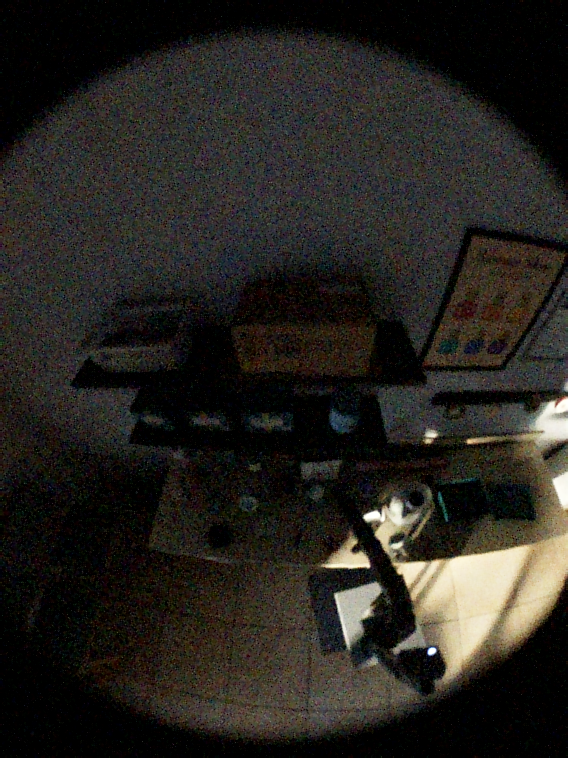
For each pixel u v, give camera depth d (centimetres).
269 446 88.6
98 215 52.8
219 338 73.6
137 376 66.4
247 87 34.0
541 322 64.5
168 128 39.4
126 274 65.7
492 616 122.8
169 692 114.2
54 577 148.2
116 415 127.1
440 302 65.5
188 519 115.8
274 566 170.3
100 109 34.9
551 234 44.6
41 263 62.0
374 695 106.5
